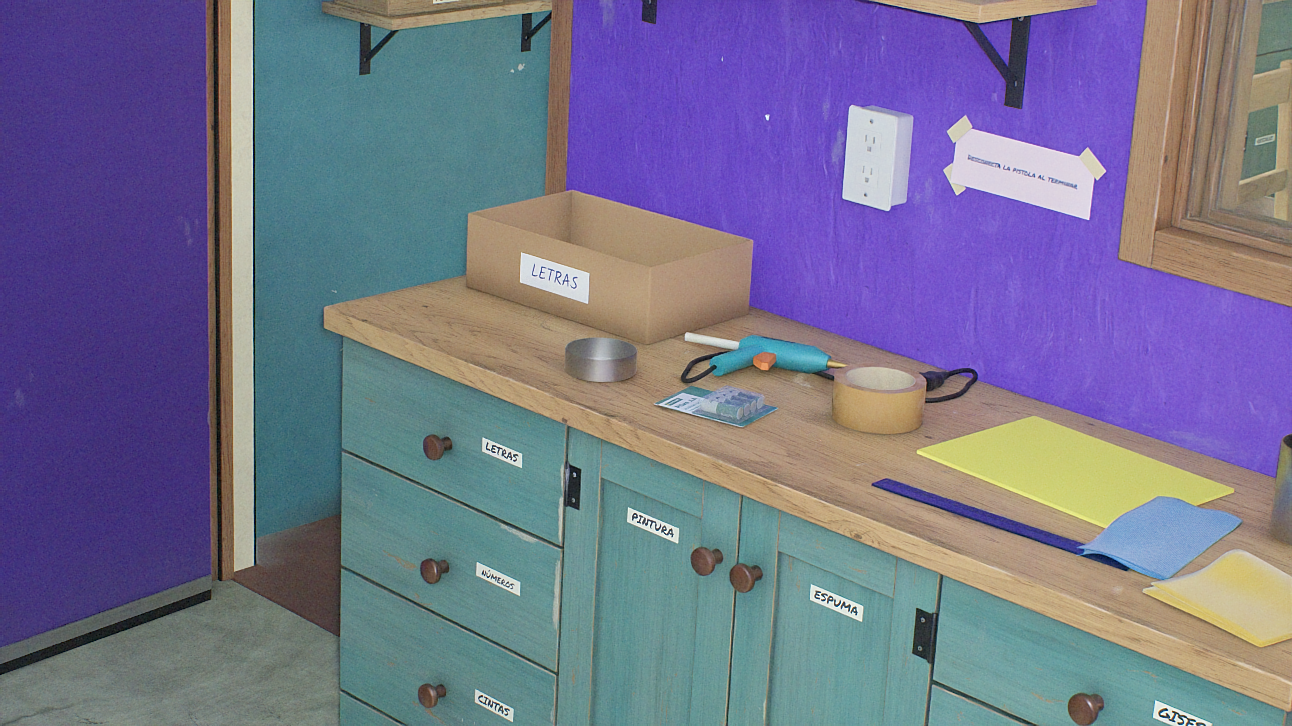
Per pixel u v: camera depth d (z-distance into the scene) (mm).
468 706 3048
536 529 2885
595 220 3266
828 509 2513
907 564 2477
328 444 4592
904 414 2711
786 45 3054
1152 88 2670
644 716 2825
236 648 4075
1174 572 2374
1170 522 2495
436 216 4637
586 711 2886
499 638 2976
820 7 3002
